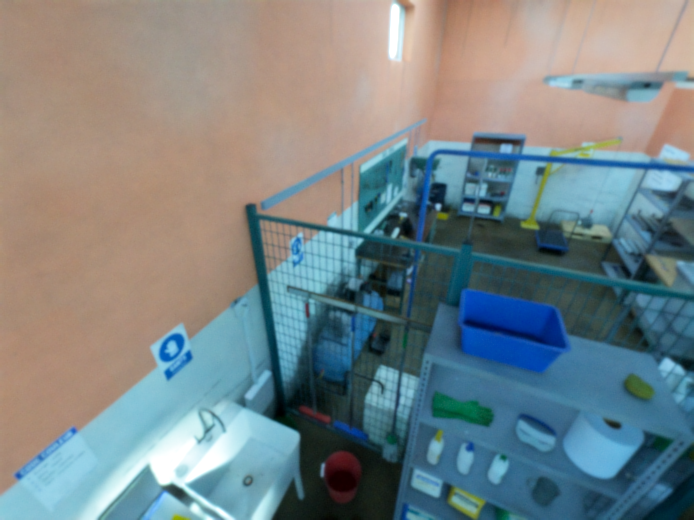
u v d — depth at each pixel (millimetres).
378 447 2773
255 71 1843
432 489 2006
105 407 1429
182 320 1732
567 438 1429
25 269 1064
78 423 1333
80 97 1104
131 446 1600
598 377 1256
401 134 4915
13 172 987
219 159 1734
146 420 1651
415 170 5955
